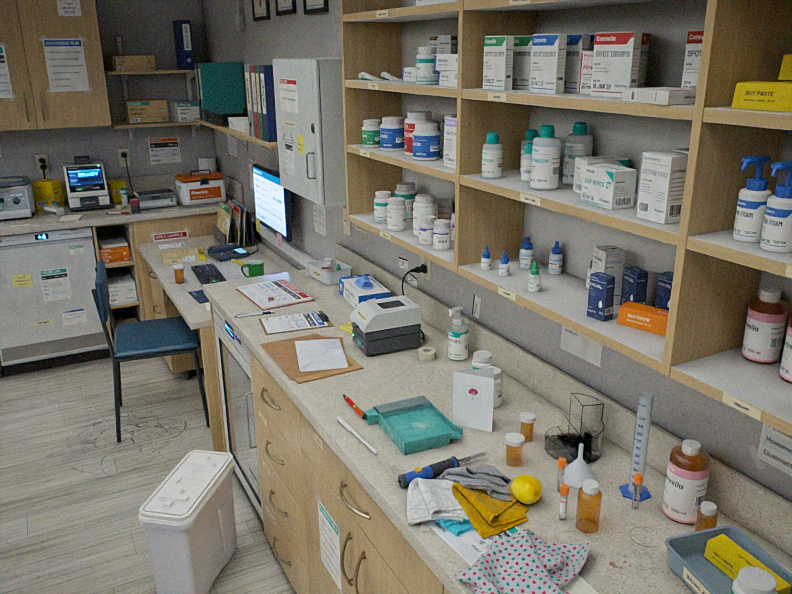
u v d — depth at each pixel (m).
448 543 1.387
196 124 4.736
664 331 1.405
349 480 1.746
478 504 1.429
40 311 4.165
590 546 1.375
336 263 3.058
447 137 1.905
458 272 1.881
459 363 2.181
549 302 1.602
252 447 2.610
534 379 1.983
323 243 3.362
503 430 1.796
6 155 4.391
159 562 2.388
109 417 3.769
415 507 1.466
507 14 1.730
